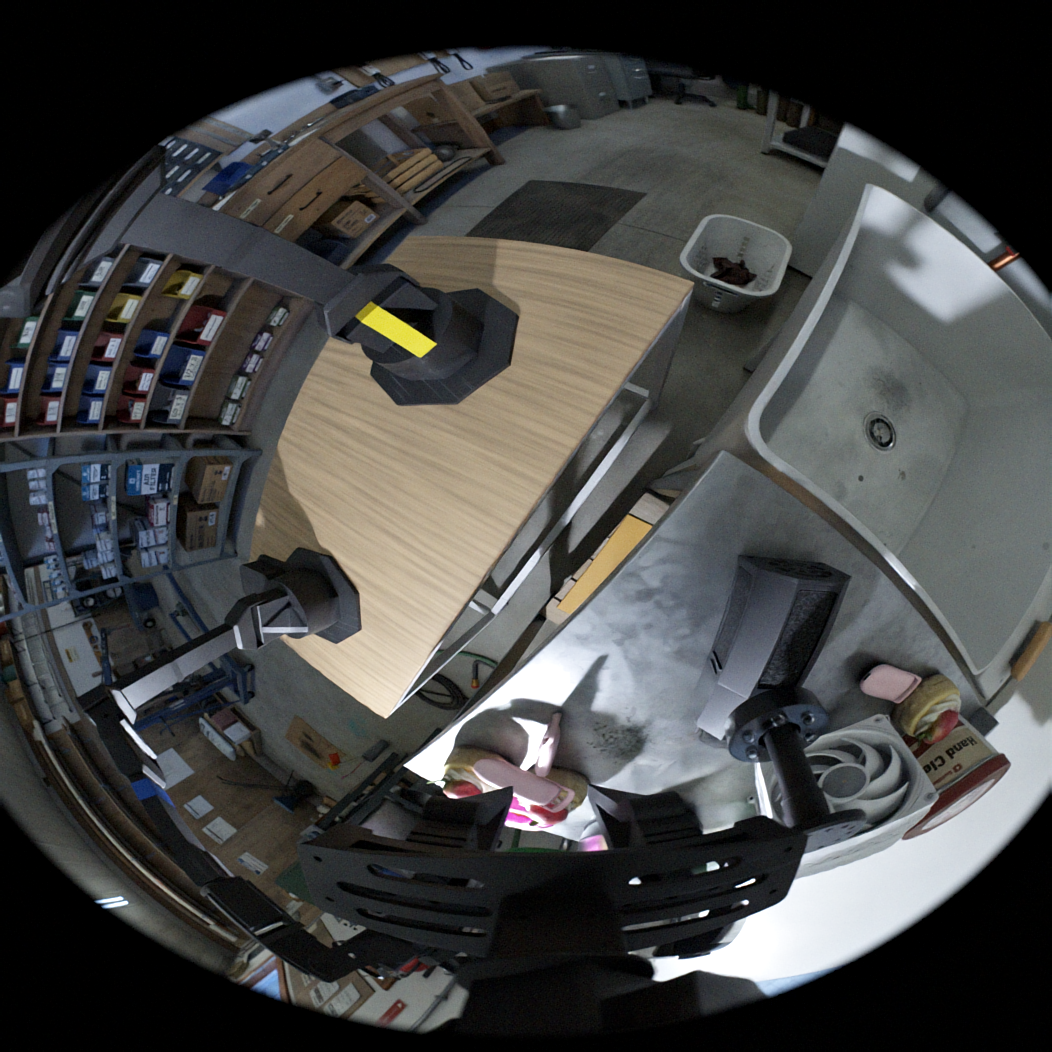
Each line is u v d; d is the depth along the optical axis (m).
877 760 0.108
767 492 0.184
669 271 0.761
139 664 2.872
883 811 0.062
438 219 0.894
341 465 0.450
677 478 0.395
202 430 1.196
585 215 0.739
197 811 1.612
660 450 0.965
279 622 0.435
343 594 0.497
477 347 0.338
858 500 0.381
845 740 0.152
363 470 0.440
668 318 0.283
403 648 0.497
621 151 0.483
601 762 0.274
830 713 0.192
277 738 2.596
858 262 0.166
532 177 0.692
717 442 0.289
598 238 0.775
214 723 2.489
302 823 2.409
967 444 0.231
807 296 0.214
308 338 1.251
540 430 0.357
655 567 0.218
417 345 0.281
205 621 2.343
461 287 0.333
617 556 0.834
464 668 1.393
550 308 0.314
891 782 0.080
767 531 0.189
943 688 0.121
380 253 1.023
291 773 2.830
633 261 0.783
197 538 1.489
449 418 0.385
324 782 2.623
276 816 2.298
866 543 0.171
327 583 0.499
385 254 1.019
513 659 0.715
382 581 0.475
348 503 0.461
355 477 0.447
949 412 0.251
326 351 0.416
